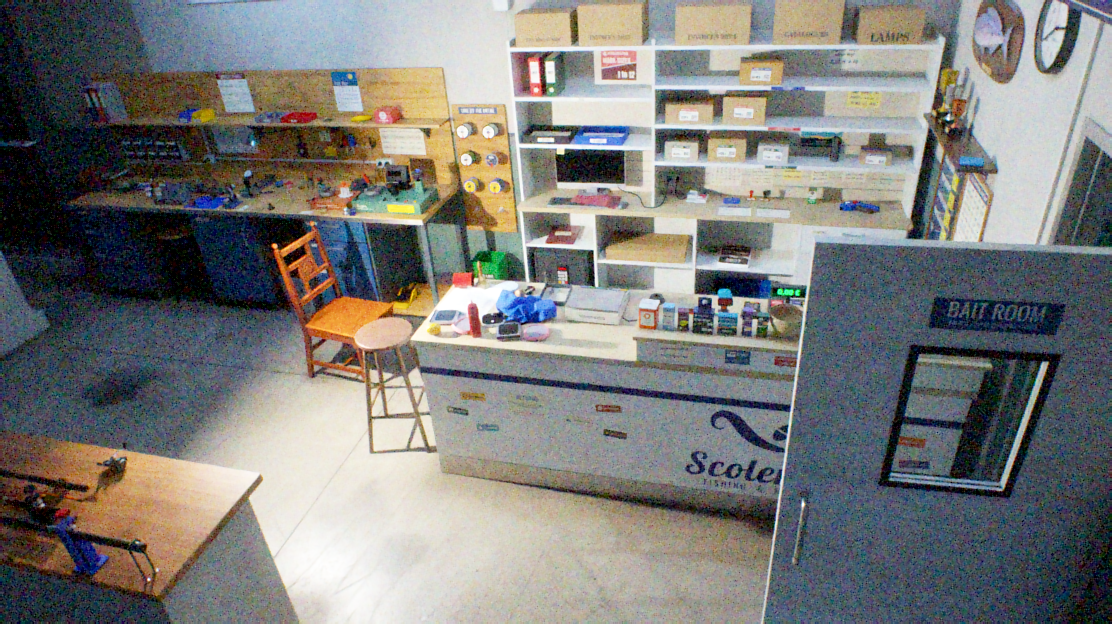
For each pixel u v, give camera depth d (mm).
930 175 4395
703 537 3555
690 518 3667
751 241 5144
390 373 4949
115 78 5784
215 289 5835
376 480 4045
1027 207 2788
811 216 4614
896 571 2259
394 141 5446
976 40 3454
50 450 3024
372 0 4941
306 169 5778
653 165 4753
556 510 3771
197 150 5951
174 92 5711
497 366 3565
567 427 3659
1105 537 1974
